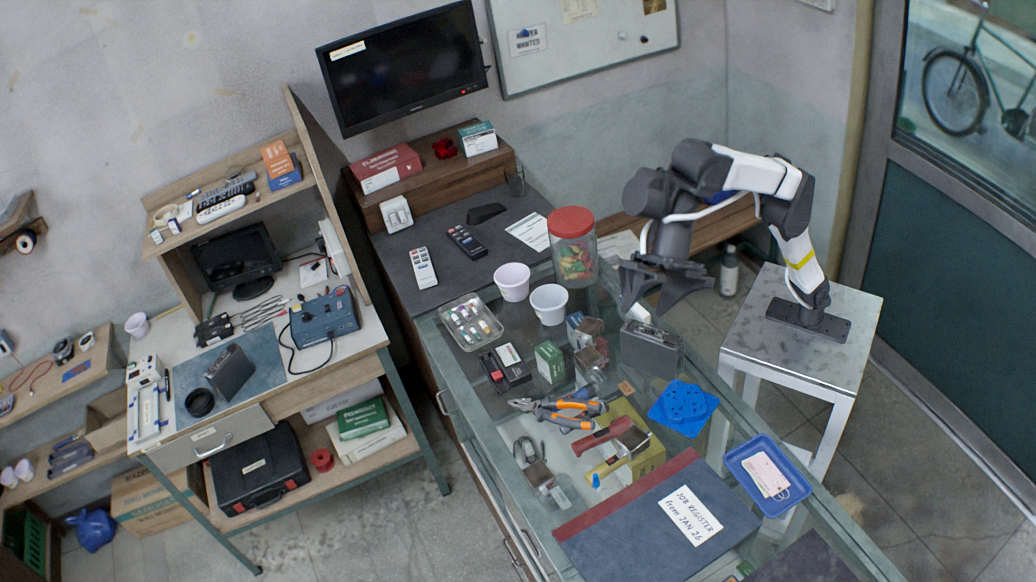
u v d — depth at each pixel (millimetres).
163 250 1546
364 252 2197
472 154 1875
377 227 1819
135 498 2099
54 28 1291
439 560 2007
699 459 1093
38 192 1517
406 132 2010
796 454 1721
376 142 1983
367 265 2233
